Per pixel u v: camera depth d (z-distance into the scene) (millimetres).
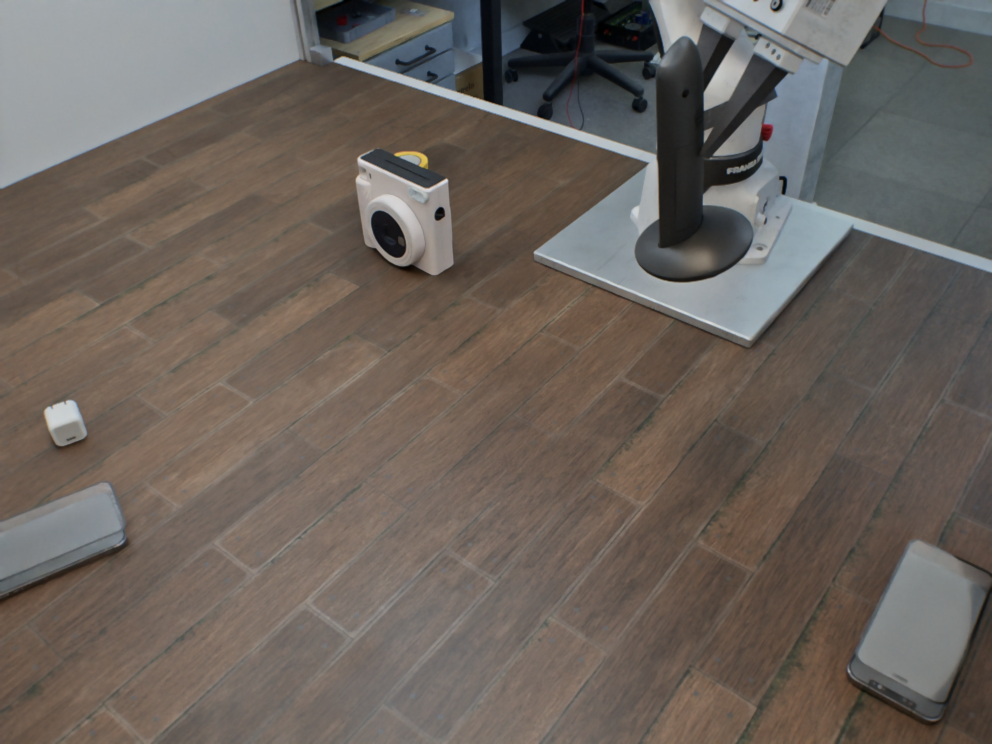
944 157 3083
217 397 944
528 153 1339
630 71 3694
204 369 978
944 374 945
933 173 3001
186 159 1349
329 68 1598
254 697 684
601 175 1283
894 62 3702
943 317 1018
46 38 1262
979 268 1089
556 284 1084
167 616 741
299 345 1006
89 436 904
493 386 947
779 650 704
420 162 1285
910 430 884
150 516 822
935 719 651
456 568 771
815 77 2337
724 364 965
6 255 1160
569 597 746
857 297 1050
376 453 877
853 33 547
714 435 885
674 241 663
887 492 824
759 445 873
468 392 941
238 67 1535
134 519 820
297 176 1301
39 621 740
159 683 695
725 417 903
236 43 1513
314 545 793
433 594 751
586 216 1173
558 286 1080
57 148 1337
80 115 1345
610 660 701
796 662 696
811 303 1043
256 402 936
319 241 1168
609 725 661
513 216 1204
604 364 970
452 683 689
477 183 1274
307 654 711
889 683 672
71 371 981
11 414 931
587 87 3585
